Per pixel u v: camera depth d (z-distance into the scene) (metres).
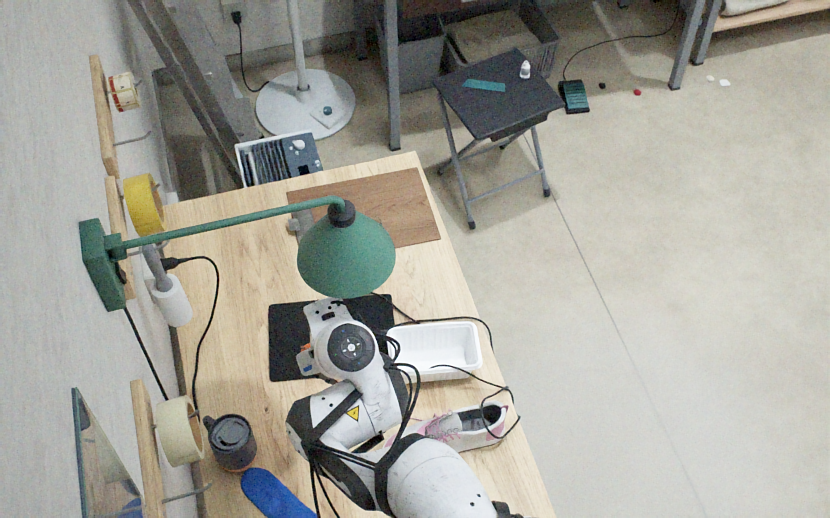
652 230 3.298
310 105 3.589
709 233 3.290
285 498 1.896
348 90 3.668
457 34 3.688
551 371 2.976
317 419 1.387
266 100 3.629
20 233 0.985
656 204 3.365
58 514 0.879
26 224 1.021
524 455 1.952
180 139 3.547
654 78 3.734
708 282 3.171
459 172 3.192
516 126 2.979
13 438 0.796
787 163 3.477
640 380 2.957
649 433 2.853
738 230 3.298
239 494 1.904
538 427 2.865
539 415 2.888
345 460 1.292
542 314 3.098
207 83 2.687
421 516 1.146
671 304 3.120
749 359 3.000
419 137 3.553
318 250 1.451
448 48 3.594
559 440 2.840
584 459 2.805
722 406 2.904
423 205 2.329
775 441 2.838
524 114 2.979
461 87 3.048
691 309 3.109
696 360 2.998
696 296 3.139
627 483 2.761
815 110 3.633
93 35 2.037
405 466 1.211
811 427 2.864
